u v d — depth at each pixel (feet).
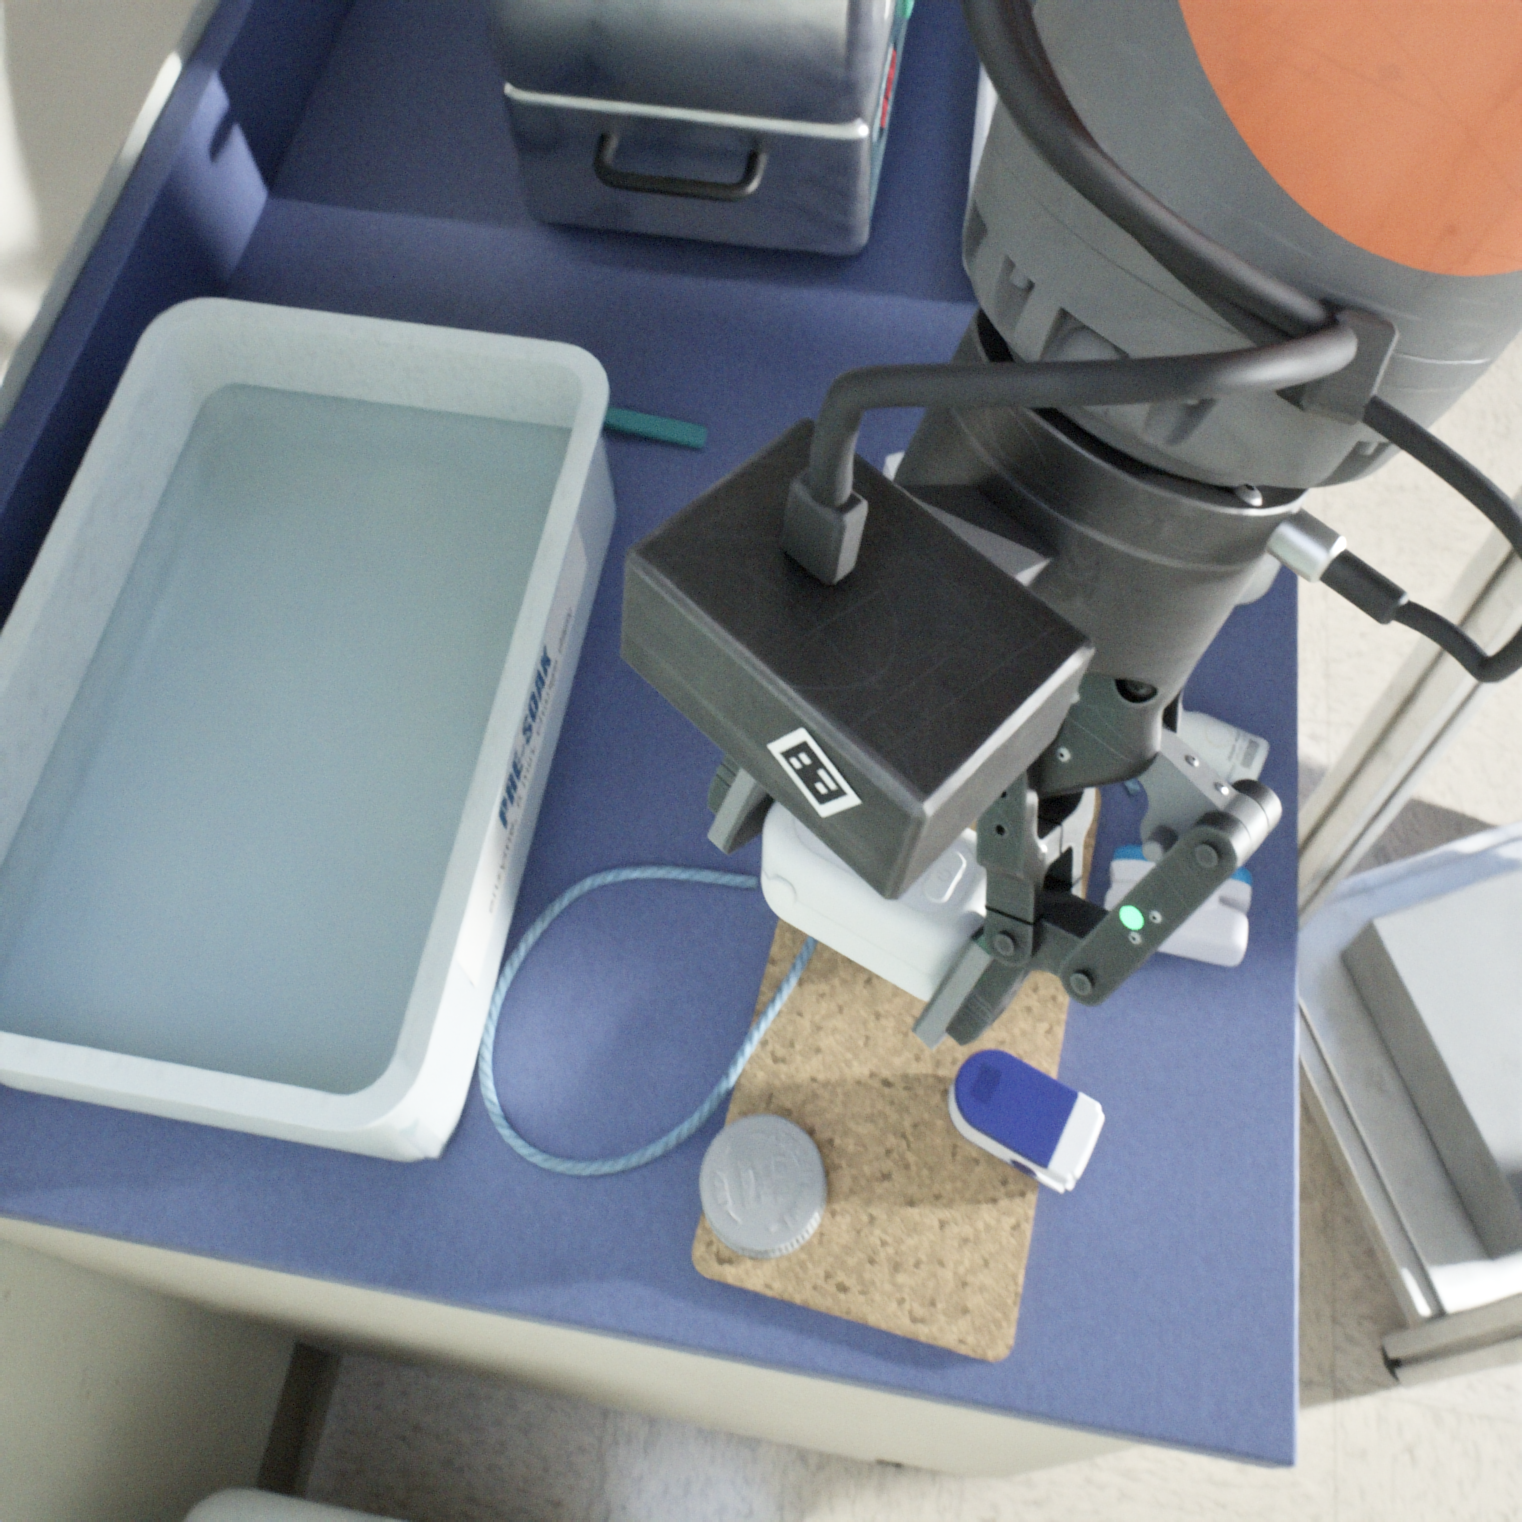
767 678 0.852
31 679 2.300
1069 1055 2.306
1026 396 0.745
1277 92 0.811
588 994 2.367
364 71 3.392
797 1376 2.263
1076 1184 2.215
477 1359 3.530
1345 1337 4.687
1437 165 0.805
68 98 0.729
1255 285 0.816
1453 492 6.190
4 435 2.523
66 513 2.387
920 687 0.855
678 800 2.522
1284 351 0.761
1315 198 0.831
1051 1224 2.190
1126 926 1.148
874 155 2.922
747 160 2.828
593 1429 4.608
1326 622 5.910
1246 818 1.109
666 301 3.048
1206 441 0.929
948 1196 2.199
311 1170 2.247
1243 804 1.120
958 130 3.264
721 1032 2.334
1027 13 0.775
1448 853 4.981
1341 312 0.841
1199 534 1.005
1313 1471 4.514
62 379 2.579
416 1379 4.684
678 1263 2.175
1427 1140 4.512
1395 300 0.861
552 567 2.320
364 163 3.253
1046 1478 4.520
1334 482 0.979
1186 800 1.126
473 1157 2.252
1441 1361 4.238
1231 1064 2.294
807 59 2.621
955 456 1.062
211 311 2.583
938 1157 2.226
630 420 2.868
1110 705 1.120
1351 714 5.716
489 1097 2.277
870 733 0.834
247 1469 4.206
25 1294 2.964
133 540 2.536
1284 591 2.693
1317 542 1.031
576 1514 4.500
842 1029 2.320
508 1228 2.202
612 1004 2.358
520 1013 2.355
